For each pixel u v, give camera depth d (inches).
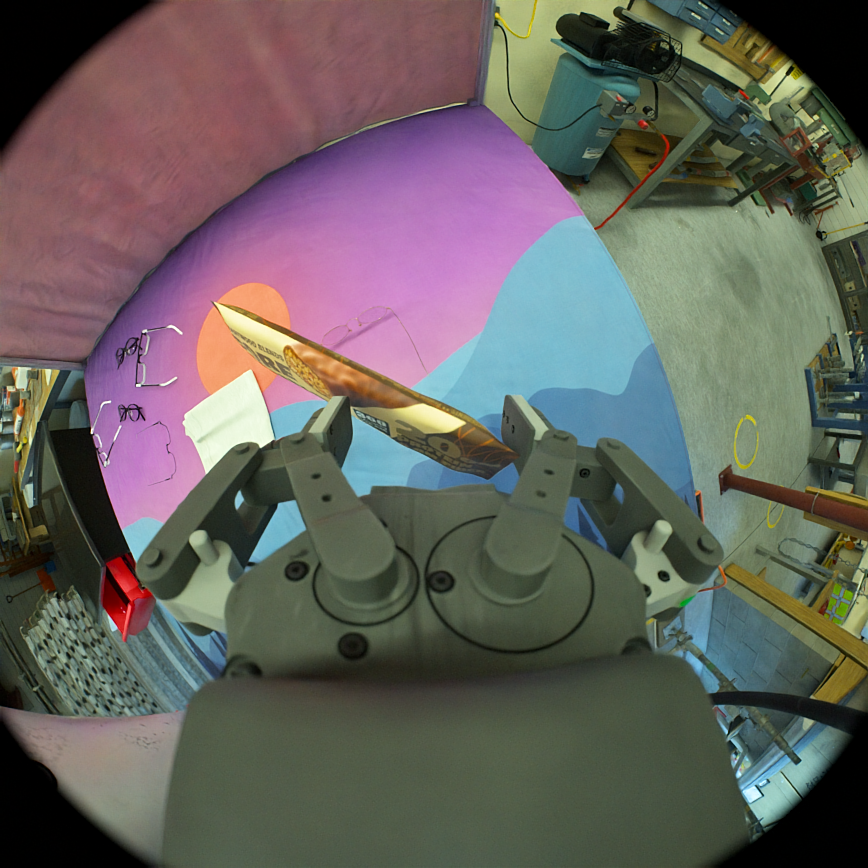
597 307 17.90
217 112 8.38
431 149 17.20
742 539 51.05
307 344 5.00
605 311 17.89
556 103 25.01
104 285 14.56
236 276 18.49
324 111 13.38
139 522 20.60
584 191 46.61
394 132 17.08
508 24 12.42
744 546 51.17
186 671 54.49
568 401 18.48
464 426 4.65
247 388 18.44
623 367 18.14
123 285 16.86
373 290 18.34
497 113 34.75
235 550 2.69
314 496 2.35
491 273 18.01
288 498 3.62
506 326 18.26
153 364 19.26
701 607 52.87
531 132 41.43
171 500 20.12
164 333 19.02
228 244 18.28
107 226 9.94
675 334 48.43
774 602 30.20
